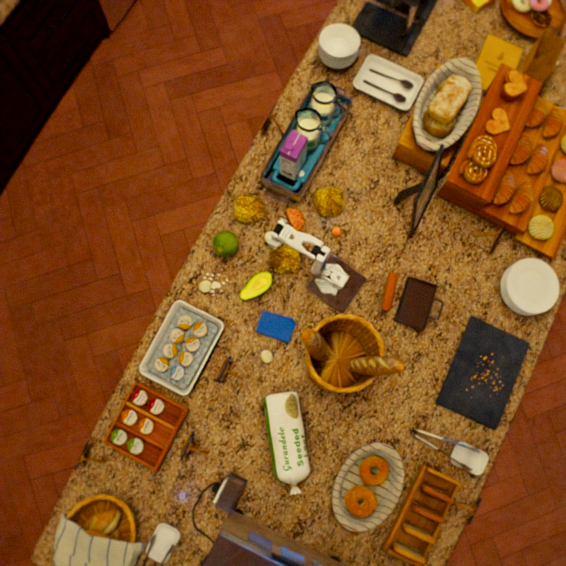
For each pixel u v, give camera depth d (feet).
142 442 6.342
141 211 9.929
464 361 6.699
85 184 9.958
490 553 9.273
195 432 6.433
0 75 8.038
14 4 7.315
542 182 6.765
